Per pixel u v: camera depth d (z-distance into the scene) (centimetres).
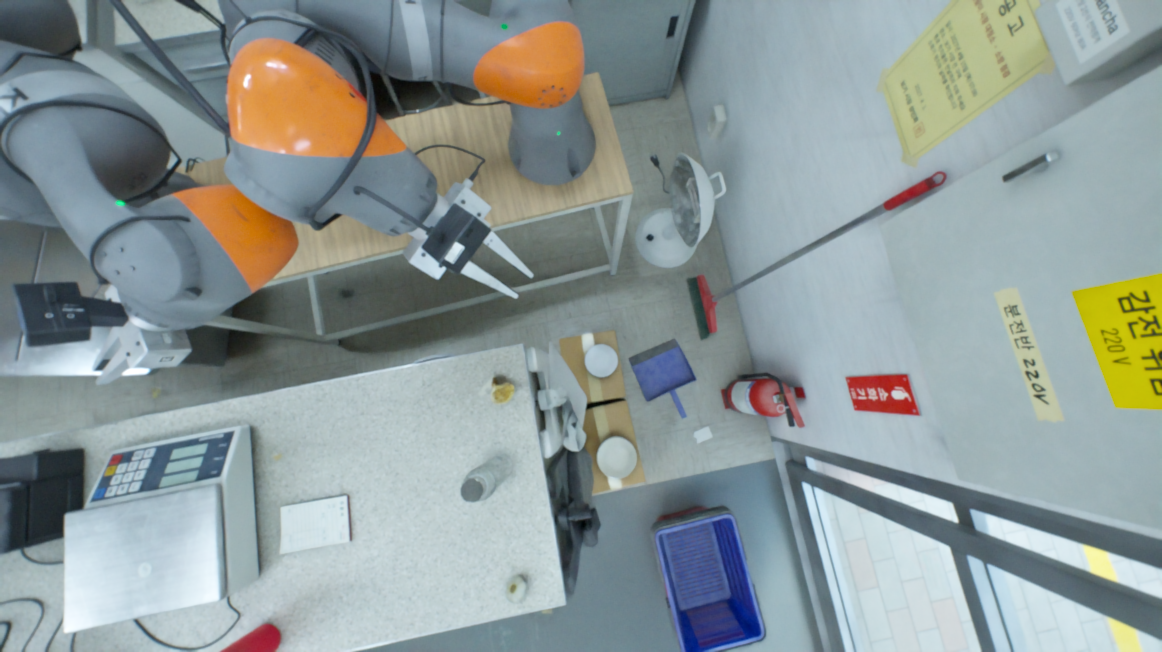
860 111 100.5
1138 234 46.8
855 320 116.6
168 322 52.3
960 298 69.7
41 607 92.7
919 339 79.8
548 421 115.7
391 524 96.8
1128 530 63.5
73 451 96.3
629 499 185.4
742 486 186.7
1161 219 44.8
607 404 178.3
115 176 47.3
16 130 44.0
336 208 46.2
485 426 100.4
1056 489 60.5
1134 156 46.0
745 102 155.0
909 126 87.8
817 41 110.7
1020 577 85.5
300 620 93.5
